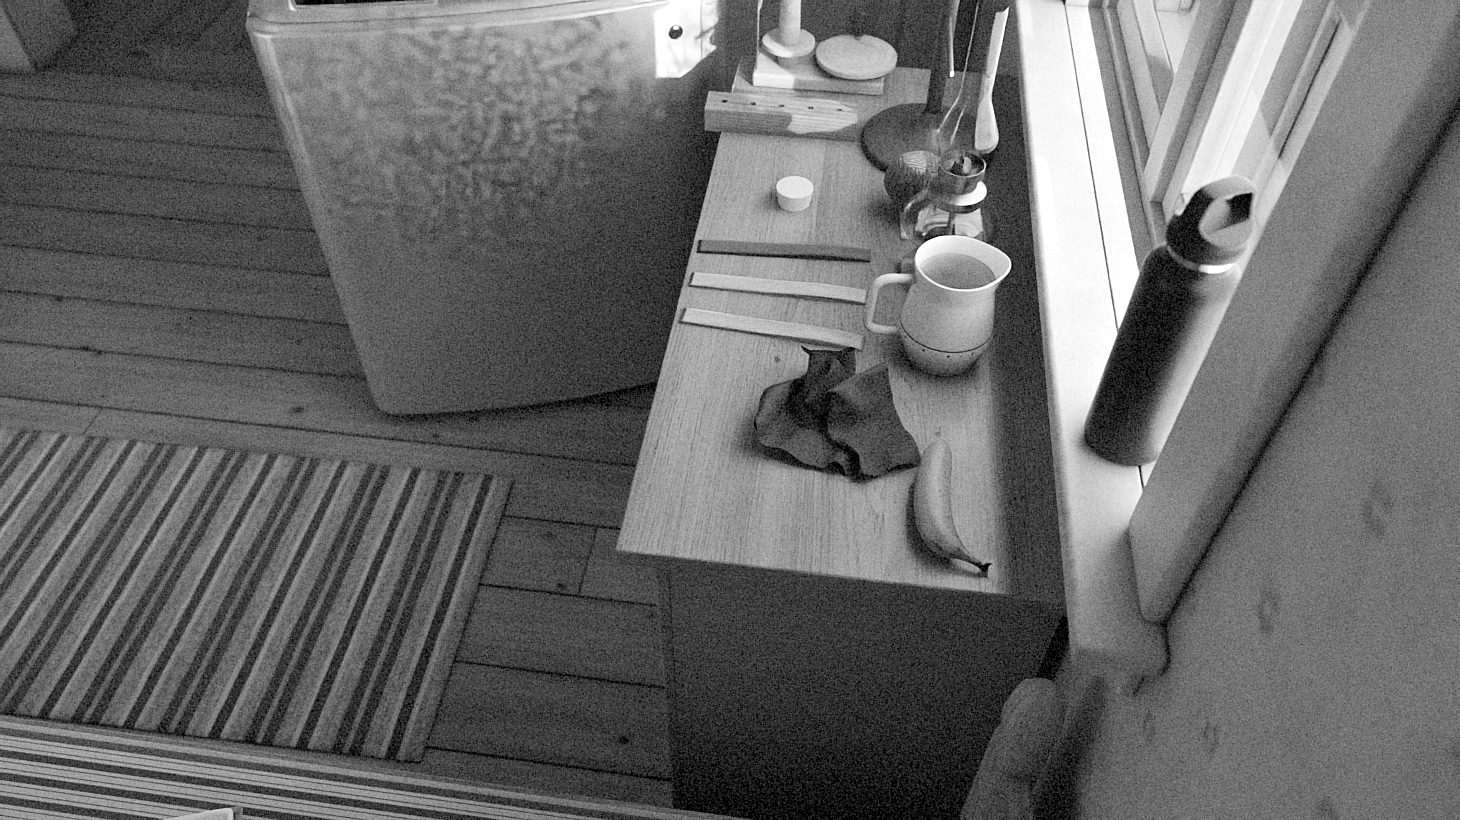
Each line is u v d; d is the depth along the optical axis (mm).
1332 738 562
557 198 1884
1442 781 464
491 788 1328
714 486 1119
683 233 2029
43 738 1283
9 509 2086
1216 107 1045
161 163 2894
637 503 1103
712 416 1187
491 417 2266
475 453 2198
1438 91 497
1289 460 647
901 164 1377
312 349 2405
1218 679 721
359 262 1924
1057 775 1124
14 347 2404
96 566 1997
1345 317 595
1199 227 769
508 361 2138
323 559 2010
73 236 2677
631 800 1705
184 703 1809
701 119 1867
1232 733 689
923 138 1506
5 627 1907
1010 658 1145
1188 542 757
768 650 1201
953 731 1278
